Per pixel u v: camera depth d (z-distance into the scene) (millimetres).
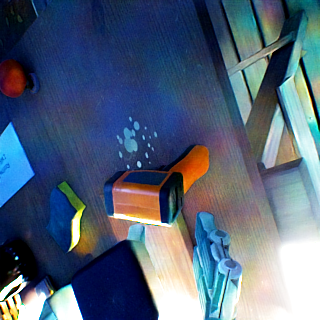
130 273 98
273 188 420
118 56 466
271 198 425
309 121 1054
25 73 588
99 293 99
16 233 808
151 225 495
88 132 549
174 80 423
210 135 414
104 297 99
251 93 1139
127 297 97
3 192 780
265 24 1052
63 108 570
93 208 598
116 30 456
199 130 422
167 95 436
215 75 388
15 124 674
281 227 428
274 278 417
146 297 96
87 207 608
